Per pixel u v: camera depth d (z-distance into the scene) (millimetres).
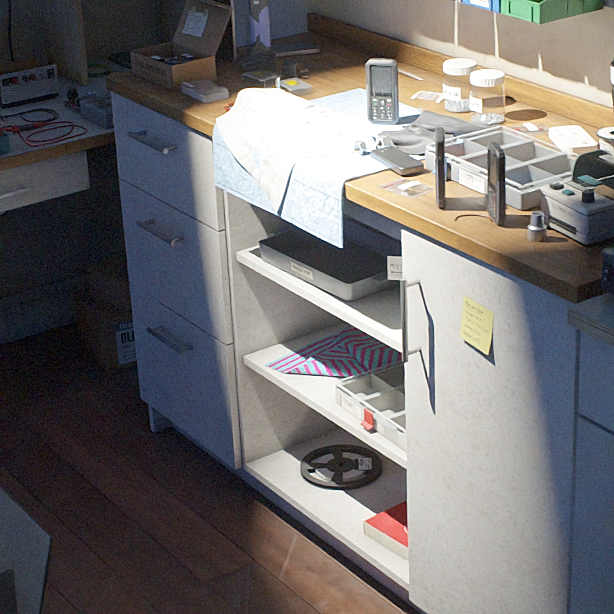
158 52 3490
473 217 2604
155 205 3451
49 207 4299
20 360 4235
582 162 2557
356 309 2985
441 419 2742
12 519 1506
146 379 3742
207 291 3354
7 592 1403
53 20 4017
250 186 3038
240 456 3469
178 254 3421
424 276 2669
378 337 2901
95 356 4219
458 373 2662
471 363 2623
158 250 3499
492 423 2619
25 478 3663
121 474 3662
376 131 3020
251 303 3337
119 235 4458
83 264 4420
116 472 3671
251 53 3447
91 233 4403
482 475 2684
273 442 3497
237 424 3435
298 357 3346
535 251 2462
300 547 3352
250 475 3578
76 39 3932
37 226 4296
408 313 2740
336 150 2921
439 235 2587
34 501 3567
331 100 3217
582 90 3030
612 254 2249
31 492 3606
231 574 3269
